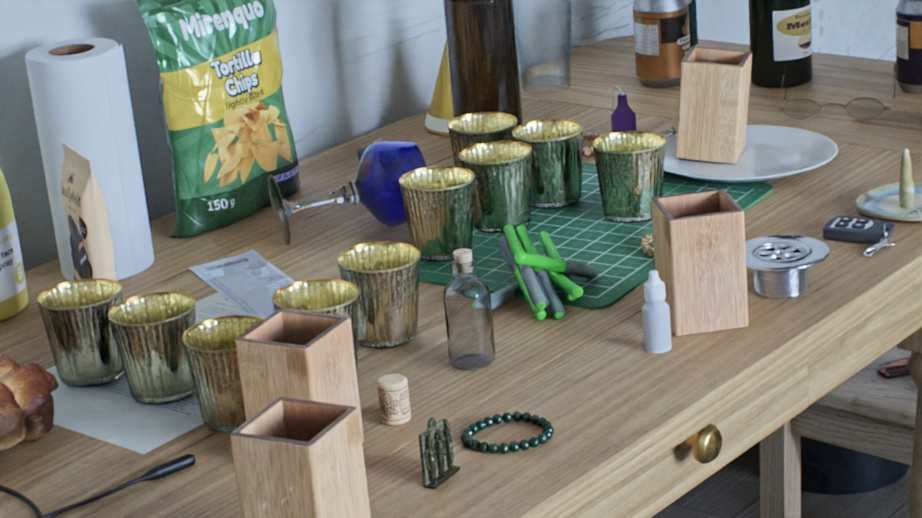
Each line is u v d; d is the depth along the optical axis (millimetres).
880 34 3336
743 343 1707
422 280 1905
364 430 1608
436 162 2257
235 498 1515
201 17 2038
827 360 1886
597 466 1514
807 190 2060
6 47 1995
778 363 1693
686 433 1600
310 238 2050
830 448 2974
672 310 1729
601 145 2023
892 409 2226
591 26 2725
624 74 2533
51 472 1584
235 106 2063
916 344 2060
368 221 2084
